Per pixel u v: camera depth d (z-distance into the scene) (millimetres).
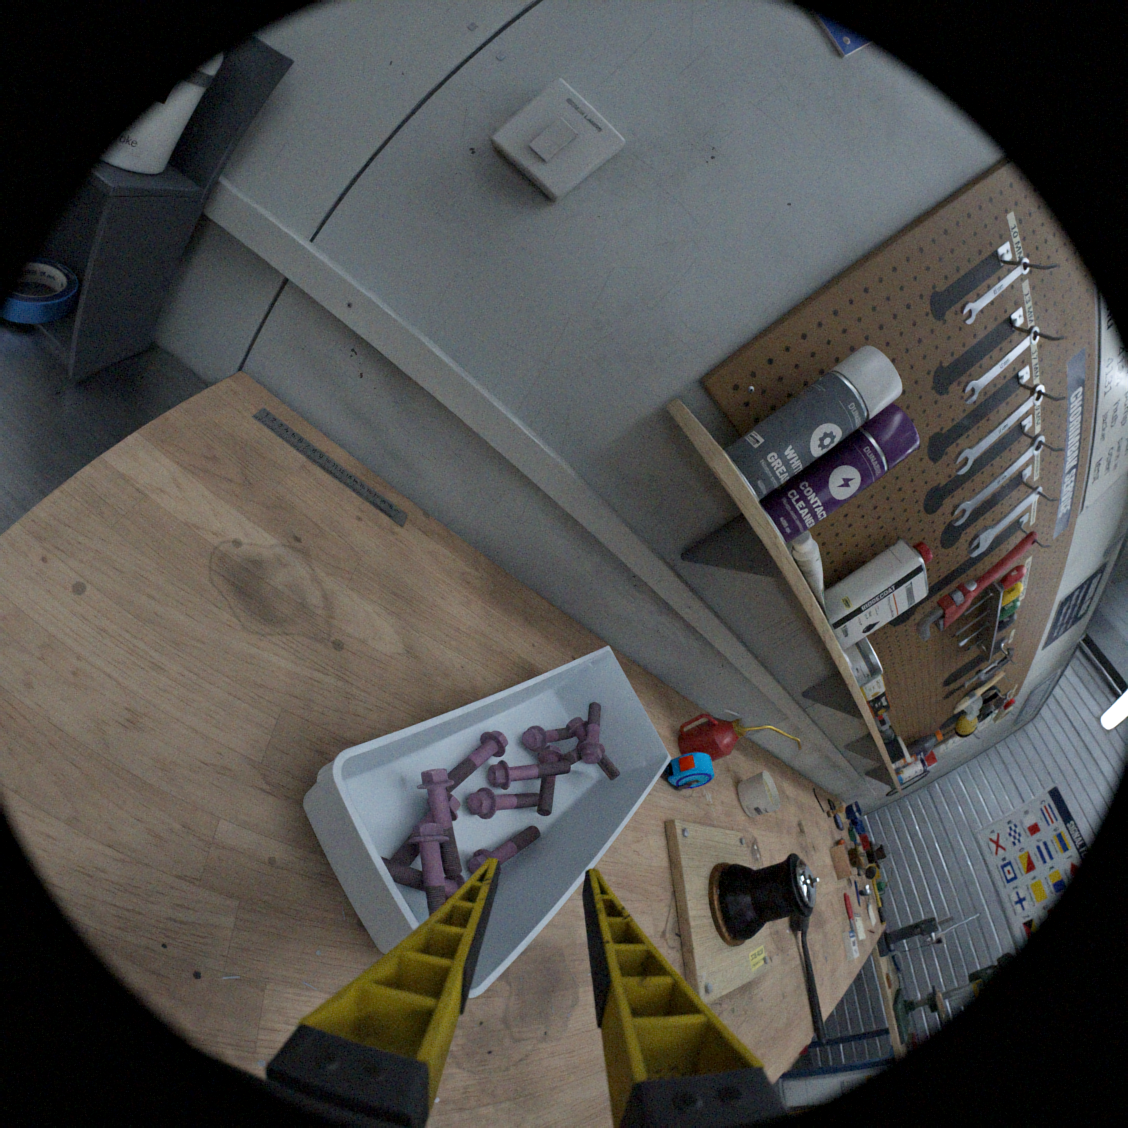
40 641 128
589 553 578
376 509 442
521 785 368
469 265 341
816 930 645
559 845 302
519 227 319
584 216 313
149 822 137
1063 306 261
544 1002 227
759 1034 327
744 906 408
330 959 161
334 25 158
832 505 383
